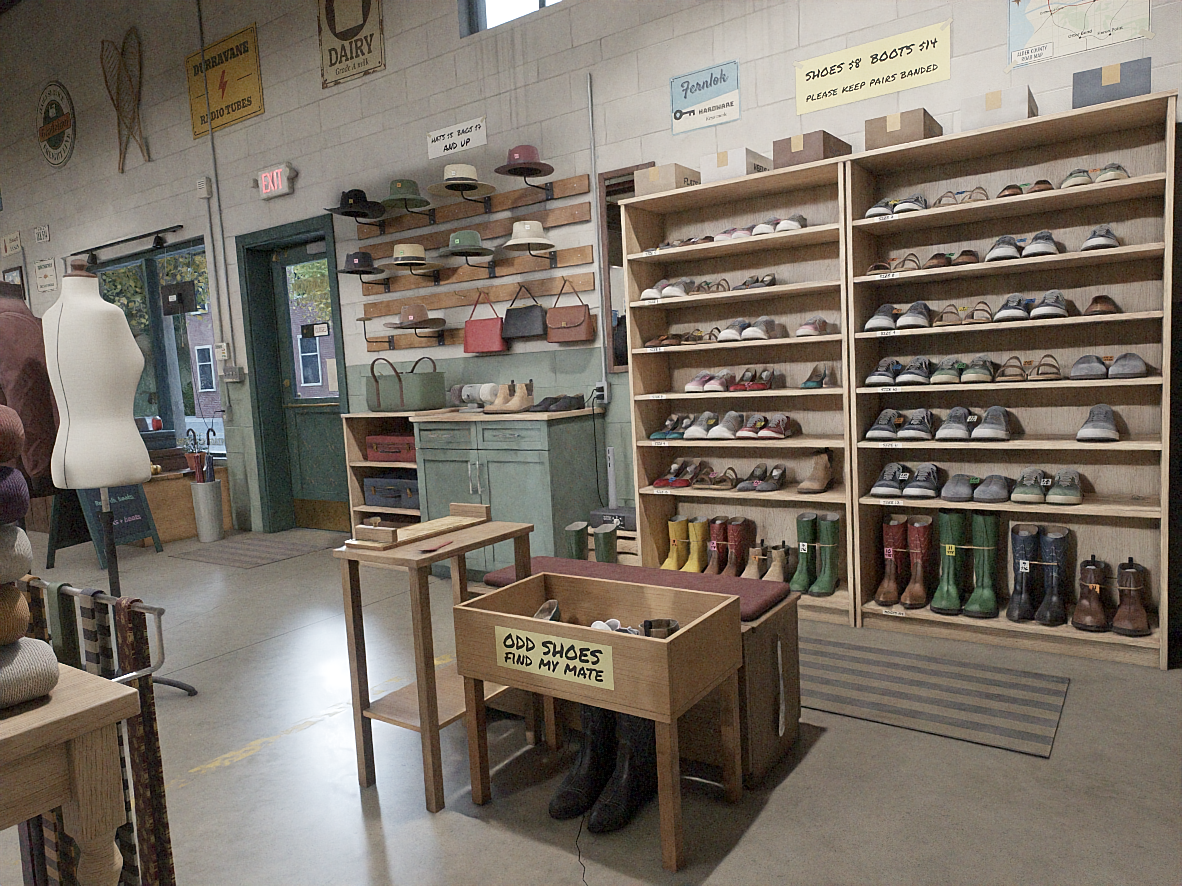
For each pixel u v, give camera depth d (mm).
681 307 3920
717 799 2024
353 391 5379
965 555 3317
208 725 2648
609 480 4096
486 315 4647
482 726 2056
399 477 4723
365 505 4838
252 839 1965
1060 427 3077
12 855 1964
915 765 2140
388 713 2135
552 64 4204
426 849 1880
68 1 6882
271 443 6058
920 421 3148
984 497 2947
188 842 1970
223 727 2625
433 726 2020
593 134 4110
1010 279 3117
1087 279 2978
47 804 827
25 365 2846
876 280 3083
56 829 1189
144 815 1022
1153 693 2505
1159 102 2564
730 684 1975
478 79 4492
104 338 2642
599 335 4222
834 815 1927
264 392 6007
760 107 3606
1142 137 2843
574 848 1850
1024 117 2742
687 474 3859
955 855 1753
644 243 3789
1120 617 2795
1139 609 2815
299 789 2193
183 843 1967
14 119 7682
